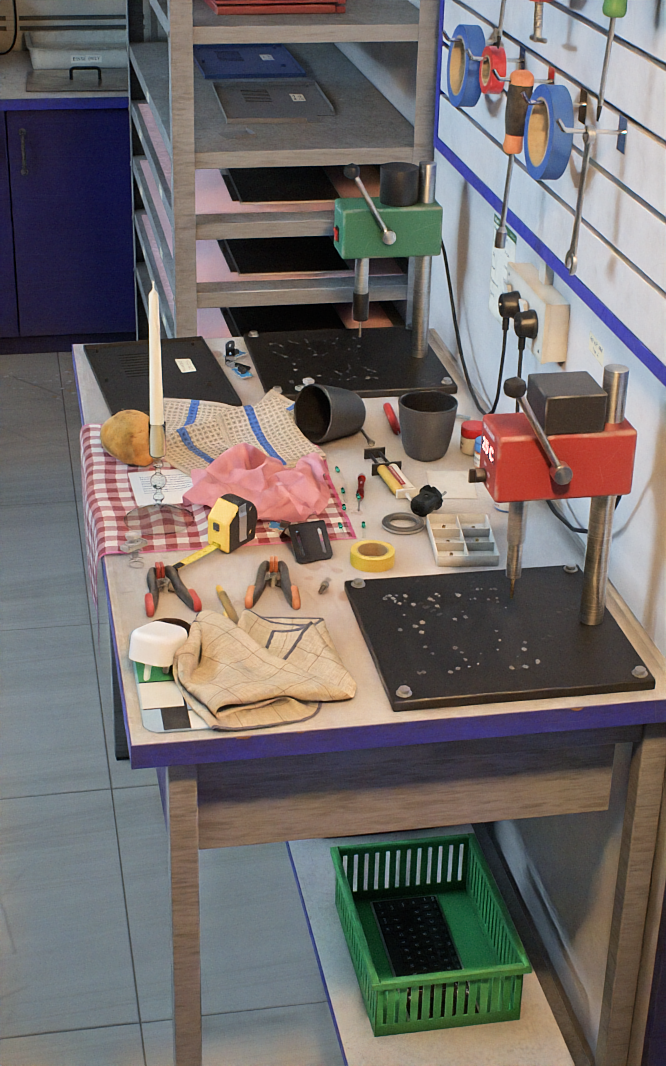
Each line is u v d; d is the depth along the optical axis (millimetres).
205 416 2552
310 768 1857
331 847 2506
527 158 2092
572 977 2385
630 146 1904
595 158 2019
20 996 2584
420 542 2205
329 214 2902
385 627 1977
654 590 1974
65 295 4894
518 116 2157
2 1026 2526
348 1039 2293
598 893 2248
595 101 2007
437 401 2453
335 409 2434
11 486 4194
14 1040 2500
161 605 2041
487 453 1881
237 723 1808
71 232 4816
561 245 2165
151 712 1827
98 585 3751
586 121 2042
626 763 2107
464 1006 2343
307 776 1900
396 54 3080
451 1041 2294
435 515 2244
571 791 1980
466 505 2306
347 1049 2276
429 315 2961
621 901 2031
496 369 2568
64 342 5013
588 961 2309
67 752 3168
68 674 3414
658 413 1926
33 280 4857
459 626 1983
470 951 2452
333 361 2742
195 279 2874
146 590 2074
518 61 2272
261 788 1896
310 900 2551
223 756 1800
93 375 2703
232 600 2056
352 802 1928
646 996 2090
